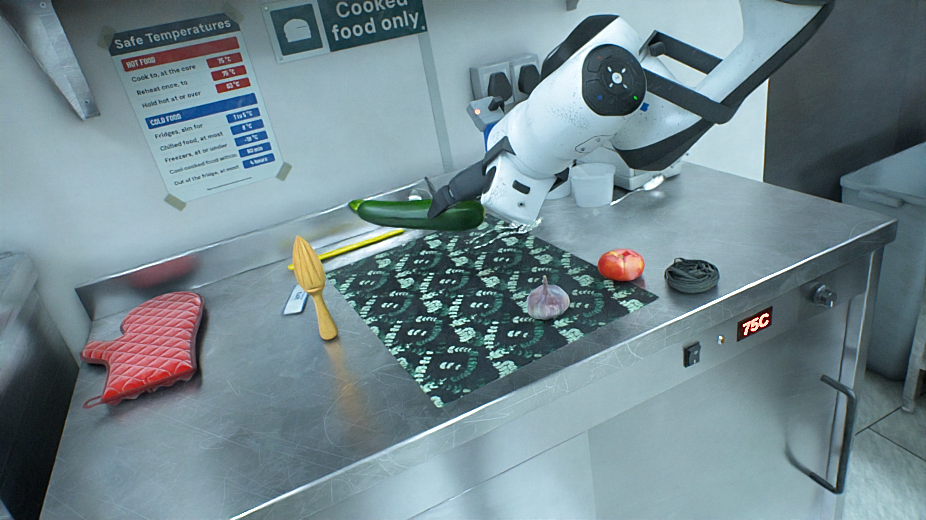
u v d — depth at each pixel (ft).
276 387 2.575
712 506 3.412
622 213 3.608
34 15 2.928
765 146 5.602
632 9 4.490
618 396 2.619
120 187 3.447
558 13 4.244
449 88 4.089
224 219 3.753
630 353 2.485
